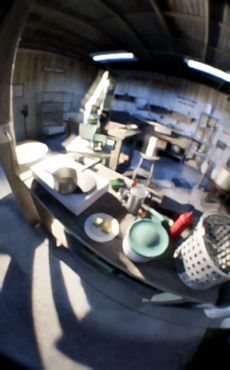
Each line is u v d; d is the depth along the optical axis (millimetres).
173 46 1179
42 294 613
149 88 3235
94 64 3317
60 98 3244
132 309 644
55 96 3051
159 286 324
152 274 366
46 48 1681
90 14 648
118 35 1356
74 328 420
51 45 1652
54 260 927
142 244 377
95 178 688
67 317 499
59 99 3237
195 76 2289
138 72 3102
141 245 374
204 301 231
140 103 3551
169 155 3780
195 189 2360
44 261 886
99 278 877
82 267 939
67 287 743
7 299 412
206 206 1932
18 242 943
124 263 399
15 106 2174
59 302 602
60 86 2966
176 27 670
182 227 414
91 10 542
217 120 2462
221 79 1606
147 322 520
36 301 534
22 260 808
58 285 735
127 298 736
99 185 644
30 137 3079
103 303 677
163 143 3468
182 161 3597
